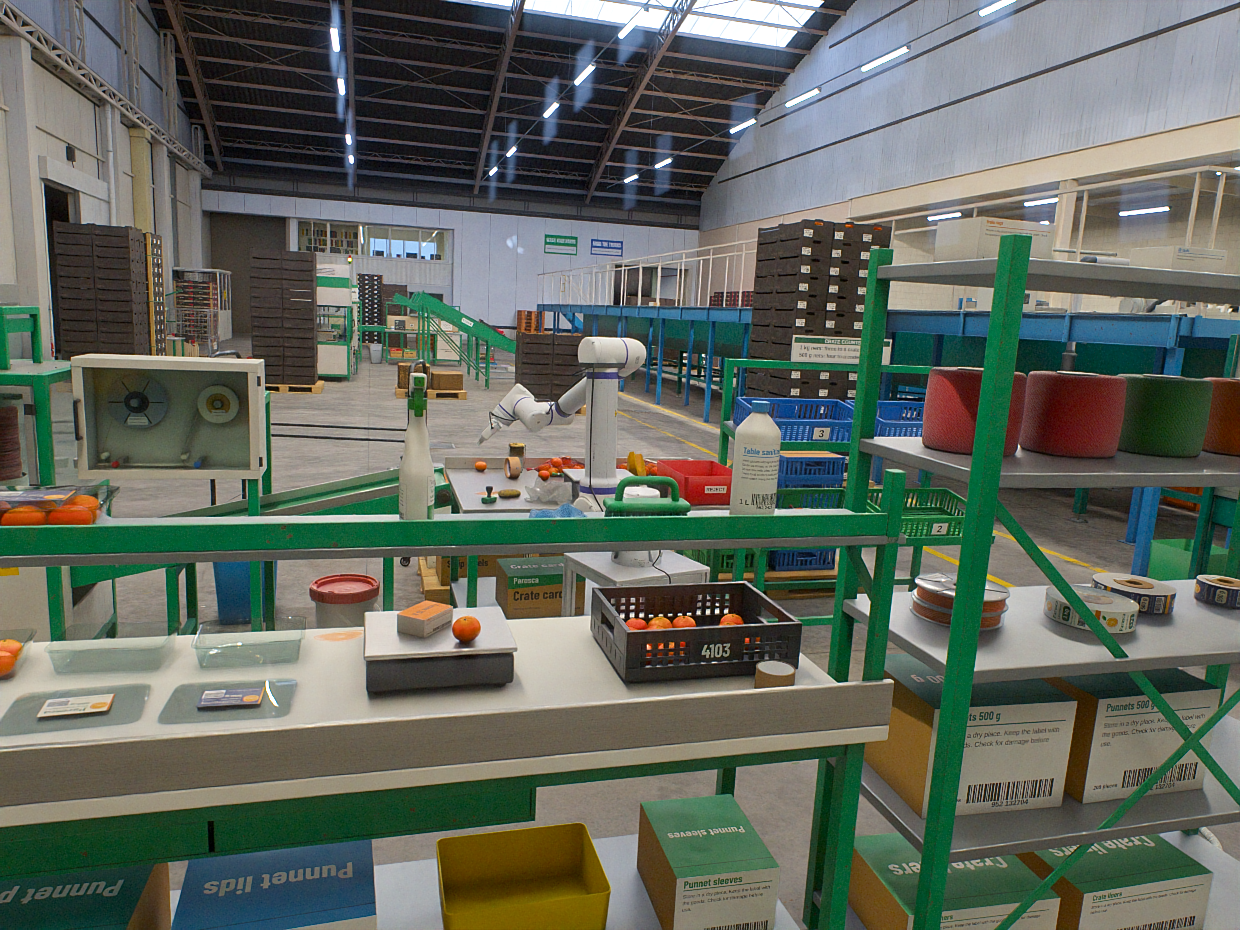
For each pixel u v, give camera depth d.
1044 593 2.263
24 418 3.100
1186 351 6.714
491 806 1.623
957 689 1.718
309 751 1.386
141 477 3.336
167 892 1.816
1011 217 27.857
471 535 1.408
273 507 3.874
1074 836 1.884
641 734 1.544
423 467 1.436
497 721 1.464
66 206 21.585
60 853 1.428
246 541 1.315
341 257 36.232
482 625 1.851
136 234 13.549
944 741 1.750
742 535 1.542
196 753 1.339
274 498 3.904
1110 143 17.556
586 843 2.087
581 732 1.511
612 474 3.227
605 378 3.157
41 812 1.293
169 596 3.501
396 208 35.897
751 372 9.038
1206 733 2.073
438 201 36.592
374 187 35.554
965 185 21.870
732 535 1.536
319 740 1.387
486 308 37.653
